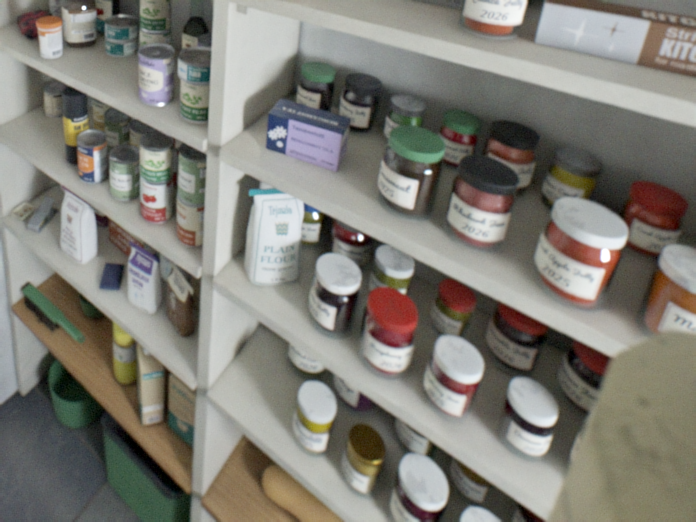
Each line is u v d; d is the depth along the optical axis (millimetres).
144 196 1147
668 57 553
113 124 1360
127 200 1226
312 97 992
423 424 780
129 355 1457
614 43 578
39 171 1693
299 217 977
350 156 905
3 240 1664
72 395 1883
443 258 696
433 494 864
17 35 1399
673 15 573
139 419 1406
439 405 780
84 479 1646
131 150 1242
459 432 768
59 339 1621
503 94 858
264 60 983
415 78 946
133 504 1553
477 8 634
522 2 617
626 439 54
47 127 1519
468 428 773
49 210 1605
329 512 1144
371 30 686
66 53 1294
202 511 1273
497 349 853
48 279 1832
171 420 1372
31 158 1388
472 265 684
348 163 886
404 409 797
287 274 997
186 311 1217
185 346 1225
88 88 1140
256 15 920
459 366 760
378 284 947
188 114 1000
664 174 745
